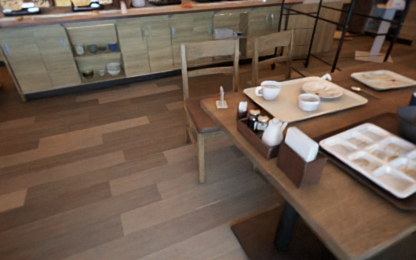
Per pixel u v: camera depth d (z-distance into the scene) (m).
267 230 1.286
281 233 1.138
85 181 1.633
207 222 1.353
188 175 1.664
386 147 0.706
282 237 1.146
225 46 1.631
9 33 2.286
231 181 1.610
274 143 0.702
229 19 3.335
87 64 2.912
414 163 0.650
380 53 3.855
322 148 0.739
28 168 1.752
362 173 0.628
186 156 1.834
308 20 3.544
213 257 1.188
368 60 3.591
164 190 1.555
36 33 2.386
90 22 2.498
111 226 1.342
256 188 1.555
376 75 1.227
